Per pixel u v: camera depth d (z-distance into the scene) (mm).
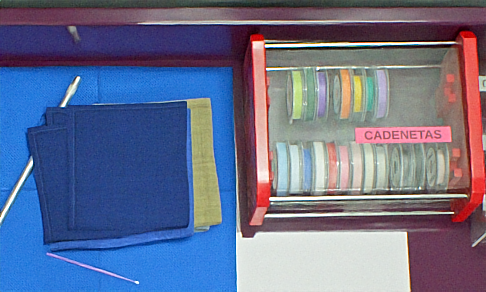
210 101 1426
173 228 1381
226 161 1420
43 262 1391
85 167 1400
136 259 1393
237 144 1425
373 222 1407
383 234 1404
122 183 1394
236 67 1445
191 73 1442
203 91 1438
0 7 1352
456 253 1400
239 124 1430
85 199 1392
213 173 1402
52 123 1414
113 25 1350
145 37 1381
